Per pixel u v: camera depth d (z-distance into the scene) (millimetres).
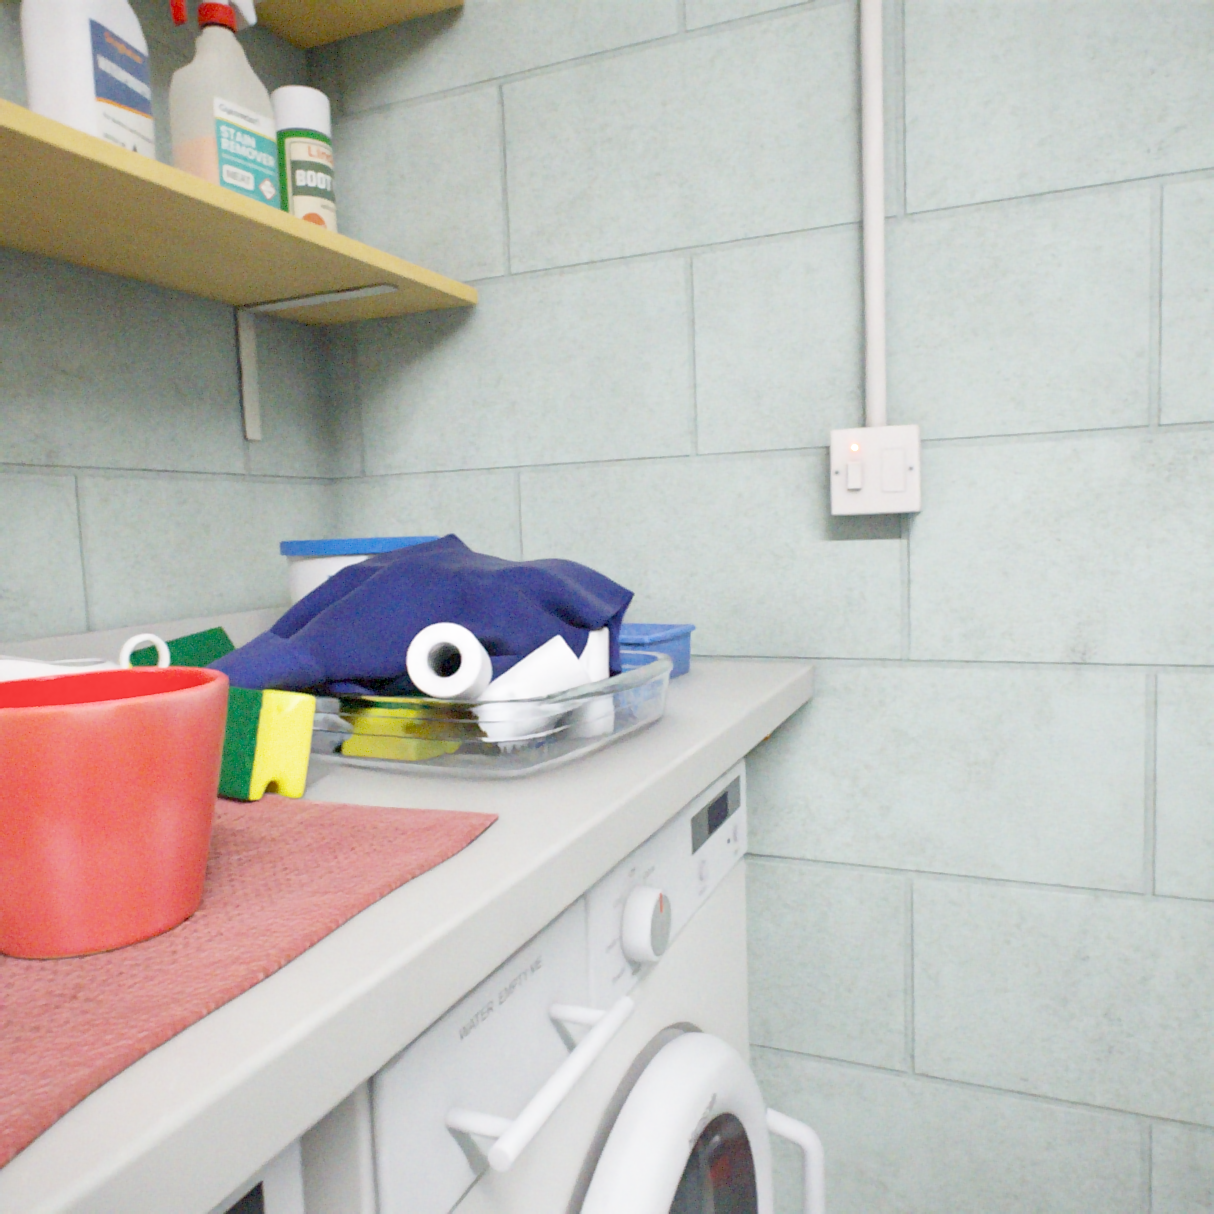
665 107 1070
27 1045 300
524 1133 451
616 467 1131
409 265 1038
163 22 1042
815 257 1022
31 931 357
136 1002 325
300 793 581
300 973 349
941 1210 1061
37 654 890
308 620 678
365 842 487
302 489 1242
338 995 332
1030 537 966
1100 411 932
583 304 1129
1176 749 932
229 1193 282
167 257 929
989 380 967
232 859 469
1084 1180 1001
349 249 946
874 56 961
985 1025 1025
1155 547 924
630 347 1111
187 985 336
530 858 462
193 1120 270
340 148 1239
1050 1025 1000
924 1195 1067
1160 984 956
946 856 1025
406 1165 438
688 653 1009
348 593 693
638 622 1138
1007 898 1005
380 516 1266
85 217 807
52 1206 232
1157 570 925
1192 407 902
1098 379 930
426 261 1205
